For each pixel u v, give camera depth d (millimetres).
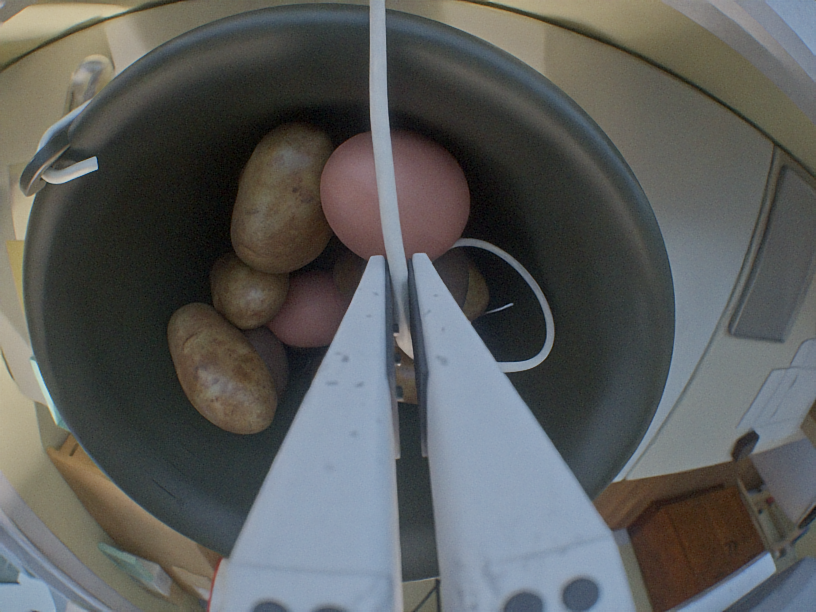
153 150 120
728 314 410
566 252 157
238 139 178
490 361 60
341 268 264
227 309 225
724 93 250
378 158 81
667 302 122
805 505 700
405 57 89
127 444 188
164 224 200
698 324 414
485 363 59
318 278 283
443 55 87
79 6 161
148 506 191
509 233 239
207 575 794
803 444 827
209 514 217
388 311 76
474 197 277
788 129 218
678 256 367
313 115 169
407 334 99
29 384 465
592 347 170
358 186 125
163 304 235
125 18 228
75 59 237
